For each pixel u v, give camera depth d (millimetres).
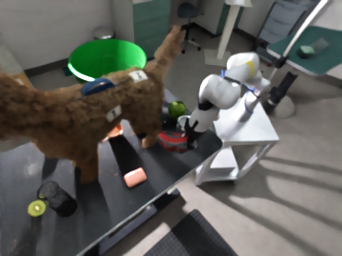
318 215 1739
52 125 574
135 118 765
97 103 635
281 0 2690
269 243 1556
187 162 999
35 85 2422
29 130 525
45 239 745
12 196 829
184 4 2909
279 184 1882
